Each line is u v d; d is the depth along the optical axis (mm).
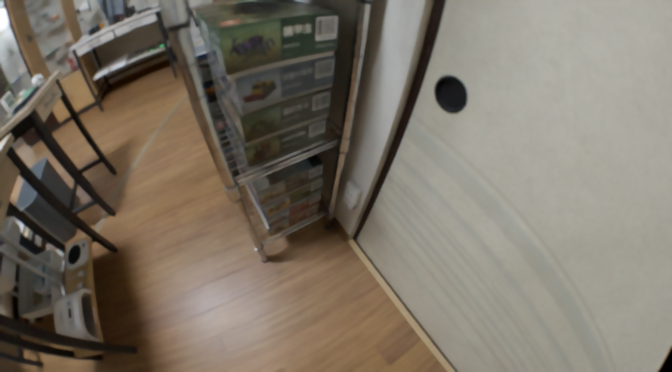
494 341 324
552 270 198
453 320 461
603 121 102
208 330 624
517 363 247
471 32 229
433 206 435
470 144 309
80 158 1157
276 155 484
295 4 366
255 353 586
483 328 358
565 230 176
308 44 338
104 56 1607
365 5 306
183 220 917
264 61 321
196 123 1374
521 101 206
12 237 318
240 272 785
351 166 636
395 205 557
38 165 660
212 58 441
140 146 1233
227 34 262
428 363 534
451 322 470
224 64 291
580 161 145
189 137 1283
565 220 176
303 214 749
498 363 306
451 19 245
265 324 660
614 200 97
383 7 316
